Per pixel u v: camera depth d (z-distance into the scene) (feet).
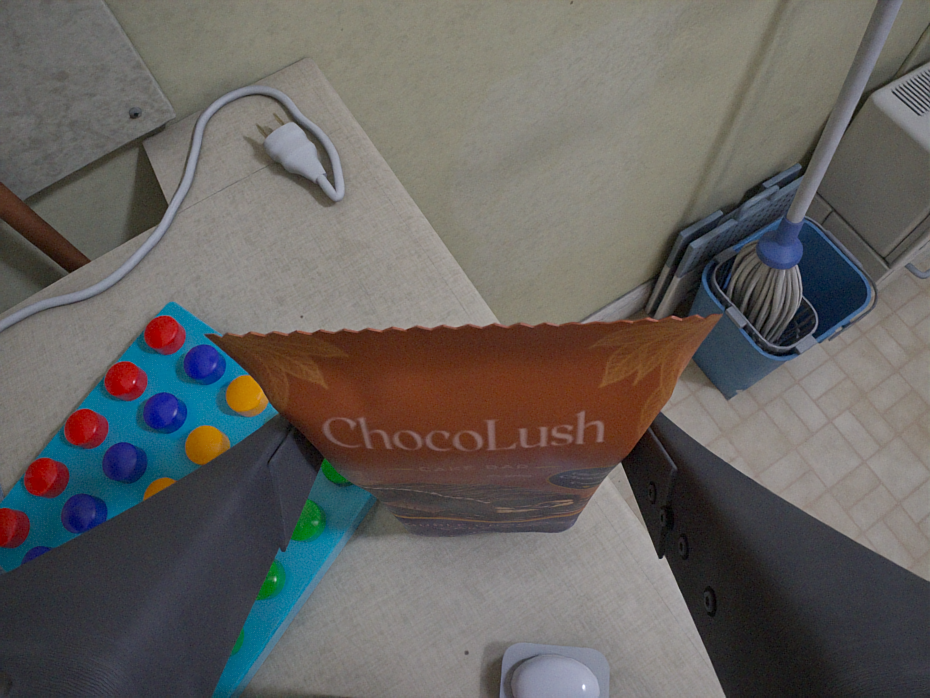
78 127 1.087
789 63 2.554
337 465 0.408
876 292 3.383
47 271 1.365
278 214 1.123
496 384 0.326
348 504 0.847
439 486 0.453
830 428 3.851
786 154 3.475
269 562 0.344
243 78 1.260
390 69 1.459
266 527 0.338
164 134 1.234
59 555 0.243
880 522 3.585
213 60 1.188
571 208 2.572
